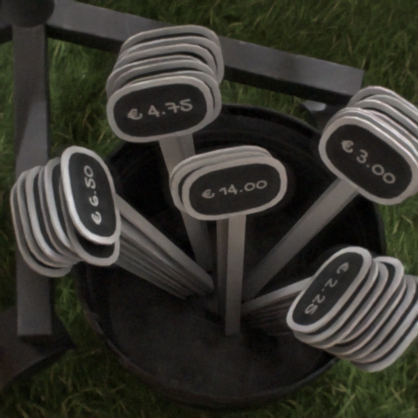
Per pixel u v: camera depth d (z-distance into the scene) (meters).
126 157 0.881
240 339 0.983
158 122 0.798
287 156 0.921
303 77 0.952
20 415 0.982
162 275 0.926
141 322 0.985
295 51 1.071
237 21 1.092
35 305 0.892
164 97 0.787
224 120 0.892
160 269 0.922
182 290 0.973
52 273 0.782
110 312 0.986
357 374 0.989
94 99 1.066
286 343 0.983
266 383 0.972
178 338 0.982
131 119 0.795
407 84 1.063
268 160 0.781
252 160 0.778
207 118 0.800
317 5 1.090
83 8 0.966
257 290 0.957
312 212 0.849
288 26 1.080
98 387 0.990
